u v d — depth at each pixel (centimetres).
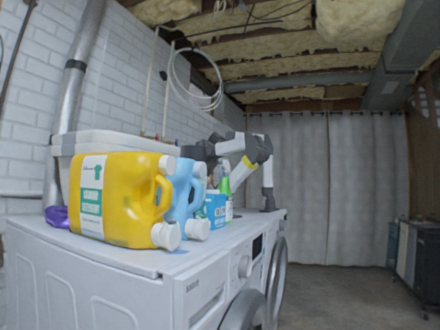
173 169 58.1
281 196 343.7
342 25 133.8
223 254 55.8
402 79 183.1
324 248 308.3
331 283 247.6
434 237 155.7
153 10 150.6
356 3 120.3
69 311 49.1
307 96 313.7
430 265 153.7
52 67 101.8
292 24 160.2
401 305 169.1
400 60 153.0
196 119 239.8
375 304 178.5
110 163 55.1
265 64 236.7
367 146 301.0
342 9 127.1
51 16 96.8
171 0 143.8
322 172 327.3
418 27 112.8
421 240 168.1
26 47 87.2
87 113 123.3
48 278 53.4
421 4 96.8
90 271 46.8
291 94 310.3
